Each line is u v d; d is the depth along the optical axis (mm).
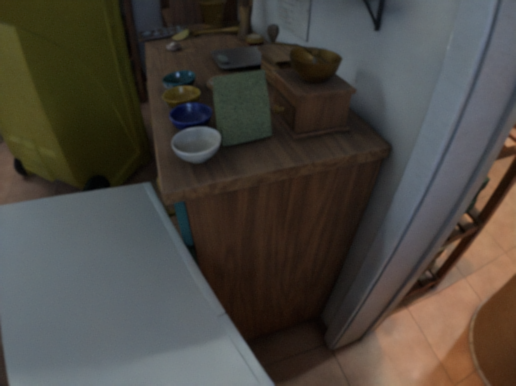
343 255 847
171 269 529
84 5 1106
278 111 590
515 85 391
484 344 979
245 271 730
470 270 1354
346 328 955
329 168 560
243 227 613
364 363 1065
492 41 313
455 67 375
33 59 1000
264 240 667
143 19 2486
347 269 879
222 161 530
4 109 1355
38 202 558
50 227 519
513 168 794
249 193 553
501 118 438
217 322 468
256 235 645
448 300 1243
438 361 1041
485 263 1379
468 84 364
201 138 549
